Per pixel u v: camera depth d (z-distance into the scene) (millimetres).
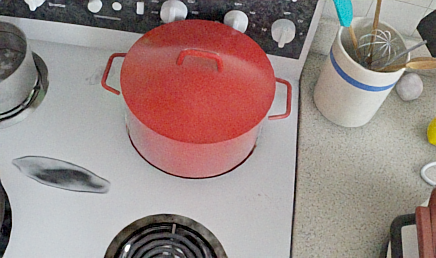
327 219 773
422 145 869
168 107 685
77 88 867
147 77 707
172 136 675
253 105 709
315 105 892
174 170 762
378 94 780
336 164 829
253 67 739
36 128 816
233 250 737
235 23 790
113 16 850
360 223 774
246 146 751
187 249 719
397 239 593
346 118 846
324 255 740
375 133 872
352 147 851
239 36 785
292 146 846
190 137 677
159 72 708
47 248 708
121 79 719
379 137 868
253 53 762
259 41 856
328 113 862
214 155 716
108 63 755
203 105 685
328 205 787
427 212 566
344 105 819
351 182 813
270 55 883
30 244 708
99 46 918
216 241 741
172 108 684
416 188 819
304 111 882
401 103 916
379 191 809
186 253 717
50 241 715
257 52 770
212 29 779
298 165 823
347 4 757
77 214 743
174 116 682
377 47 839
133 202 763
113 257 711
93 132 823
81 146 806
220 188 791
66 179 772
